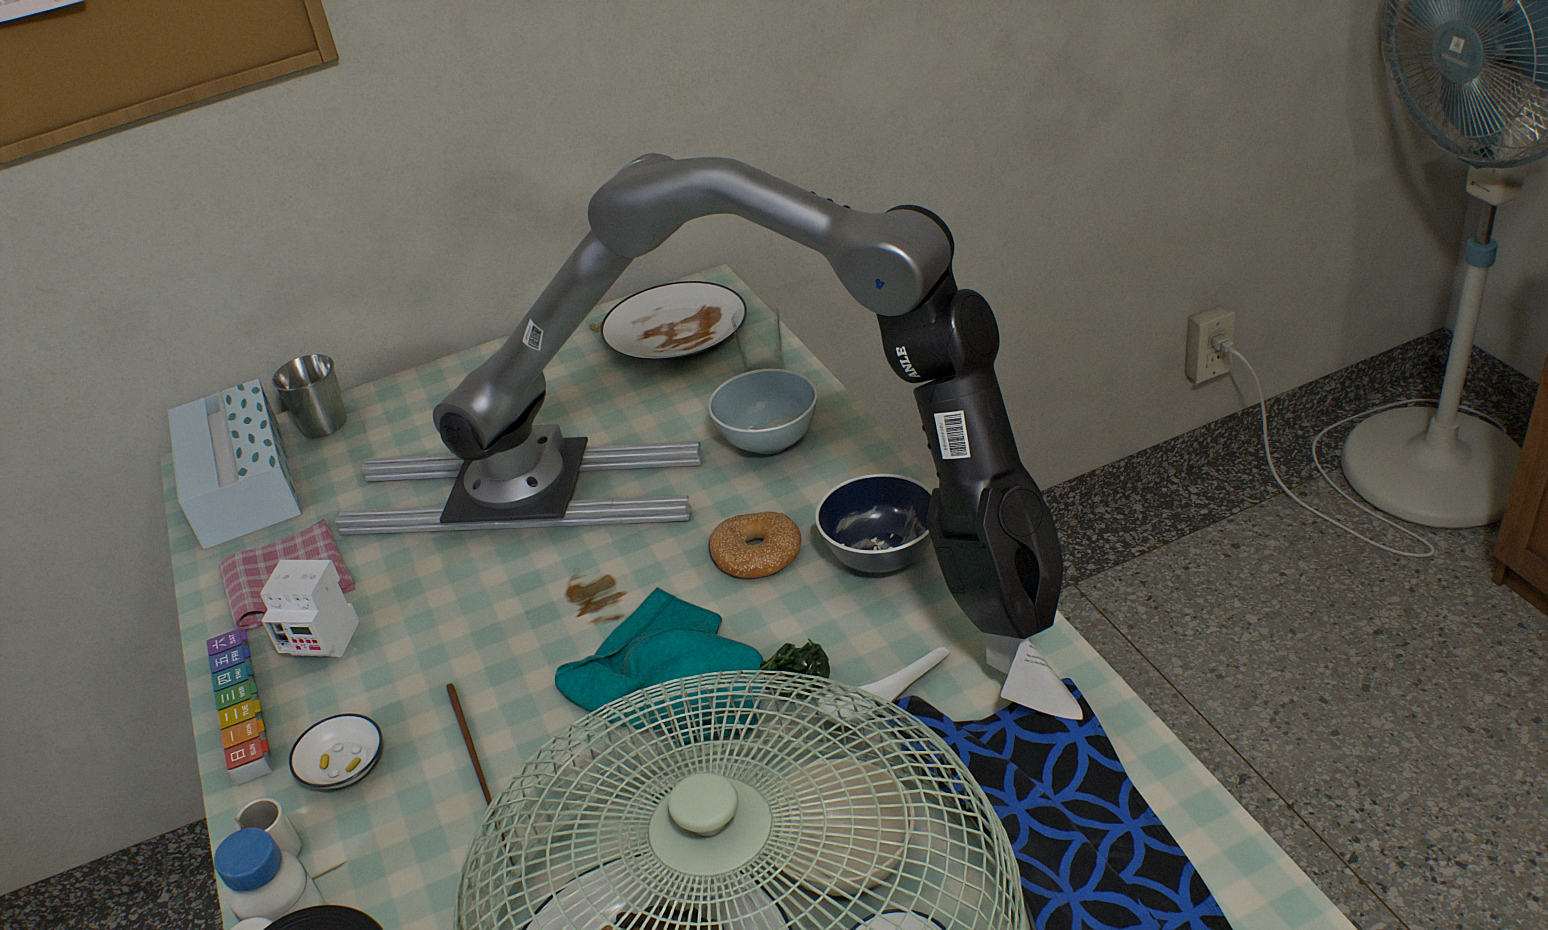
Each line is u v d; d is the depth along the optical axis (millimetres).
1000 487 1033
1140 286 2164
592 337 1679
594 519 1381
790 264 1861
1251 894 953
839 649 1205
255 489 1422
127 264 1477
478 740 1169
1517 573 2110
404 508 1415
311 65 1429
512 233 1663
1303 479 2420
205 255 1512
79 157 1391
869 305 1016
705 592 1285
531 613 1291
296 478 1519
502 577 1338
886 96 1775
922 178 1872
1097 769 1053
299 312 1600
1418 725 1949
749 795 874
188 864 2000
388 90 1498
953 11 1744
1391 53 1953
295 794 1141
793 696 959
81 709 1771
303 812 1124
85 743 1803
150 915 1949
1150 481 2445
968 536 1046
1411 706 1979
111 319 1504
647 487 1425
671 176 1038
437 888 1047
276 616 1232
